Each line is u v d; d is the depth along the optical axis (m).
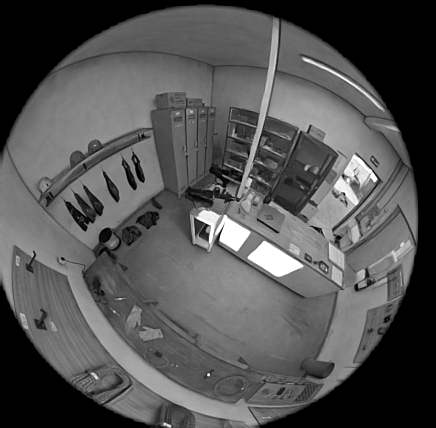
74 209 1.059
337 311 1.002
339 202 3.327
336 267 0.929
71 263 0.836
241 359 0.869
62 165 0.757
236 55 0.751
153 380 0.325
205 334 1.228
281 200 2.687
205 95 1.950
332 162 1.204
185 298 1.547
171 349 0.647
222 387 0.376
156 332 0.725
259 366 0.818
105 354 0.299
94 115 0.773
